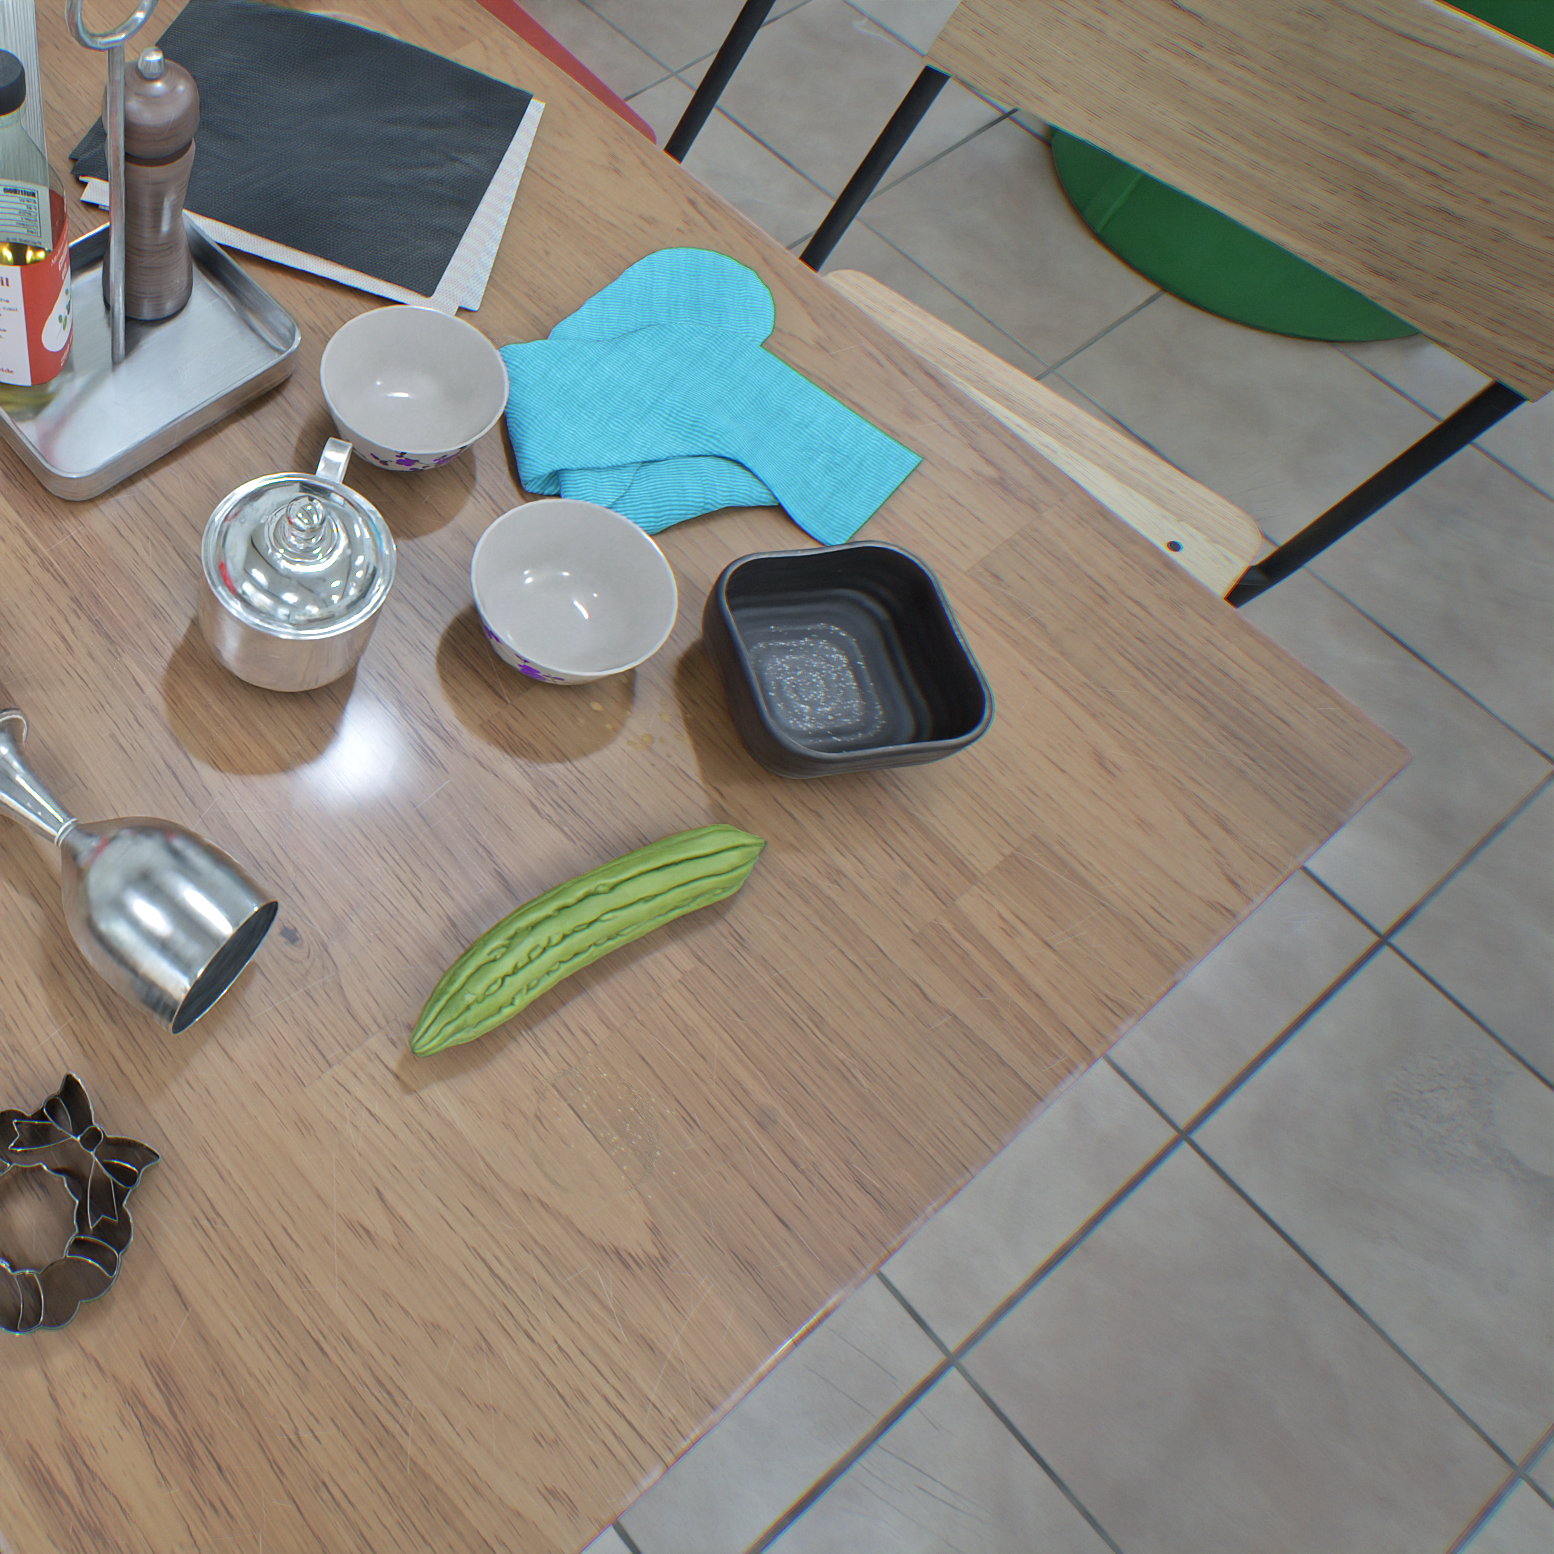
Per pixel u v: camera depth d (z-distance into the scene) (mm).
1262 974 1367
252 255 817
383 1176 573
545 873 635
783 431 751
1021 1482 1161
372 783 656
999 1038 600
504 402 701
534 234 826
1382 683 1522
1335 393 1715
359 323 729
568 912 587
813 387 767
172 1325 546
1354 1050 1332
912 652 659
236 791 654
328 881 633
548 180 847
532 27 1356
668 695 679
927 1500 1155
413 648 691
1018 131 1936
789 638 682
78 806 651
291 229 813
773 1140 580
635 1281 554
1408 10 859
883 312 1182
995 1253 1246
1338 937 1385
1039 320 1771
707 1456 1170
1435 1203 1267
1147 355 1744
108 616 700
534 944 579
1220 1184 1274
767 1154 577
